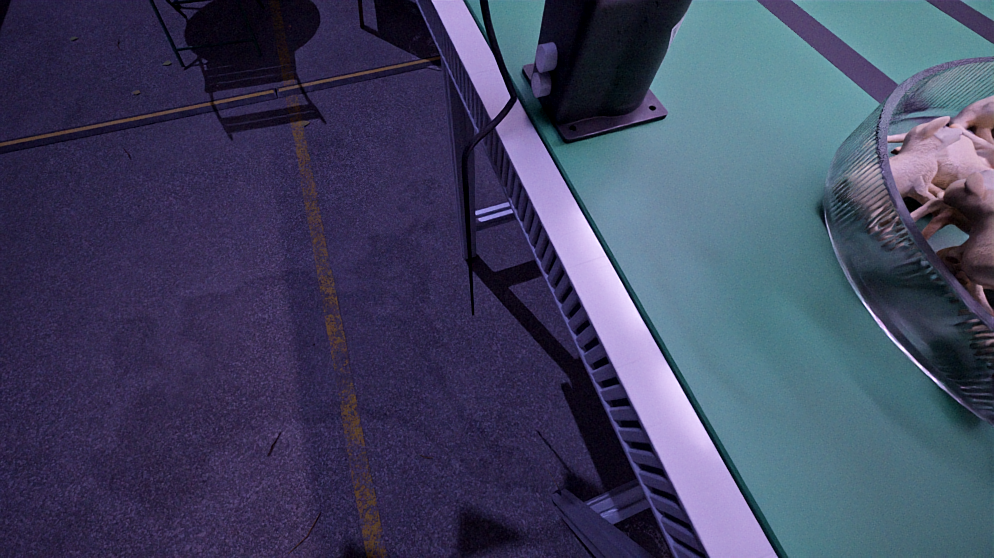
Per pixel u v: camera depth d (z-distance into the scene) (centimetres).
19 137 131.6
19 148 128.8
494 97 26.5
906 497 15.5
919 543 14.8
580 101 22.9
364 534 81.9
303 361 98.7
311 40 161.1
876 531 14.9
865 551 14.6
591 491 86.8
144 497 84.1
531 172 23.4
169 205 120.2
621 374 17.8
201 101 142.3
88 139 132.0
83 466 86.6
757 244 21.0
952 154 19.6
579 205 22.4
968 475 15.9
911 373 17.9
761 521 15.1
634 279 19.8
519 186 24.4
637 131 24.8
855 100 26.8
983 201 16.0
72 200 120.1
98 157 128.4
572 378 98.5
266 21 166.4
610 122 24.6
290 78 149.4
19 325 101.2
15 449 87.9
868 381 17.6
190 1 157.0
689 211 21.9
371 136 136.4
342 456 88.8
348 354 99.9
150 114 136.9
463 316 105.6
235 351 99.5
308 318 104.1
